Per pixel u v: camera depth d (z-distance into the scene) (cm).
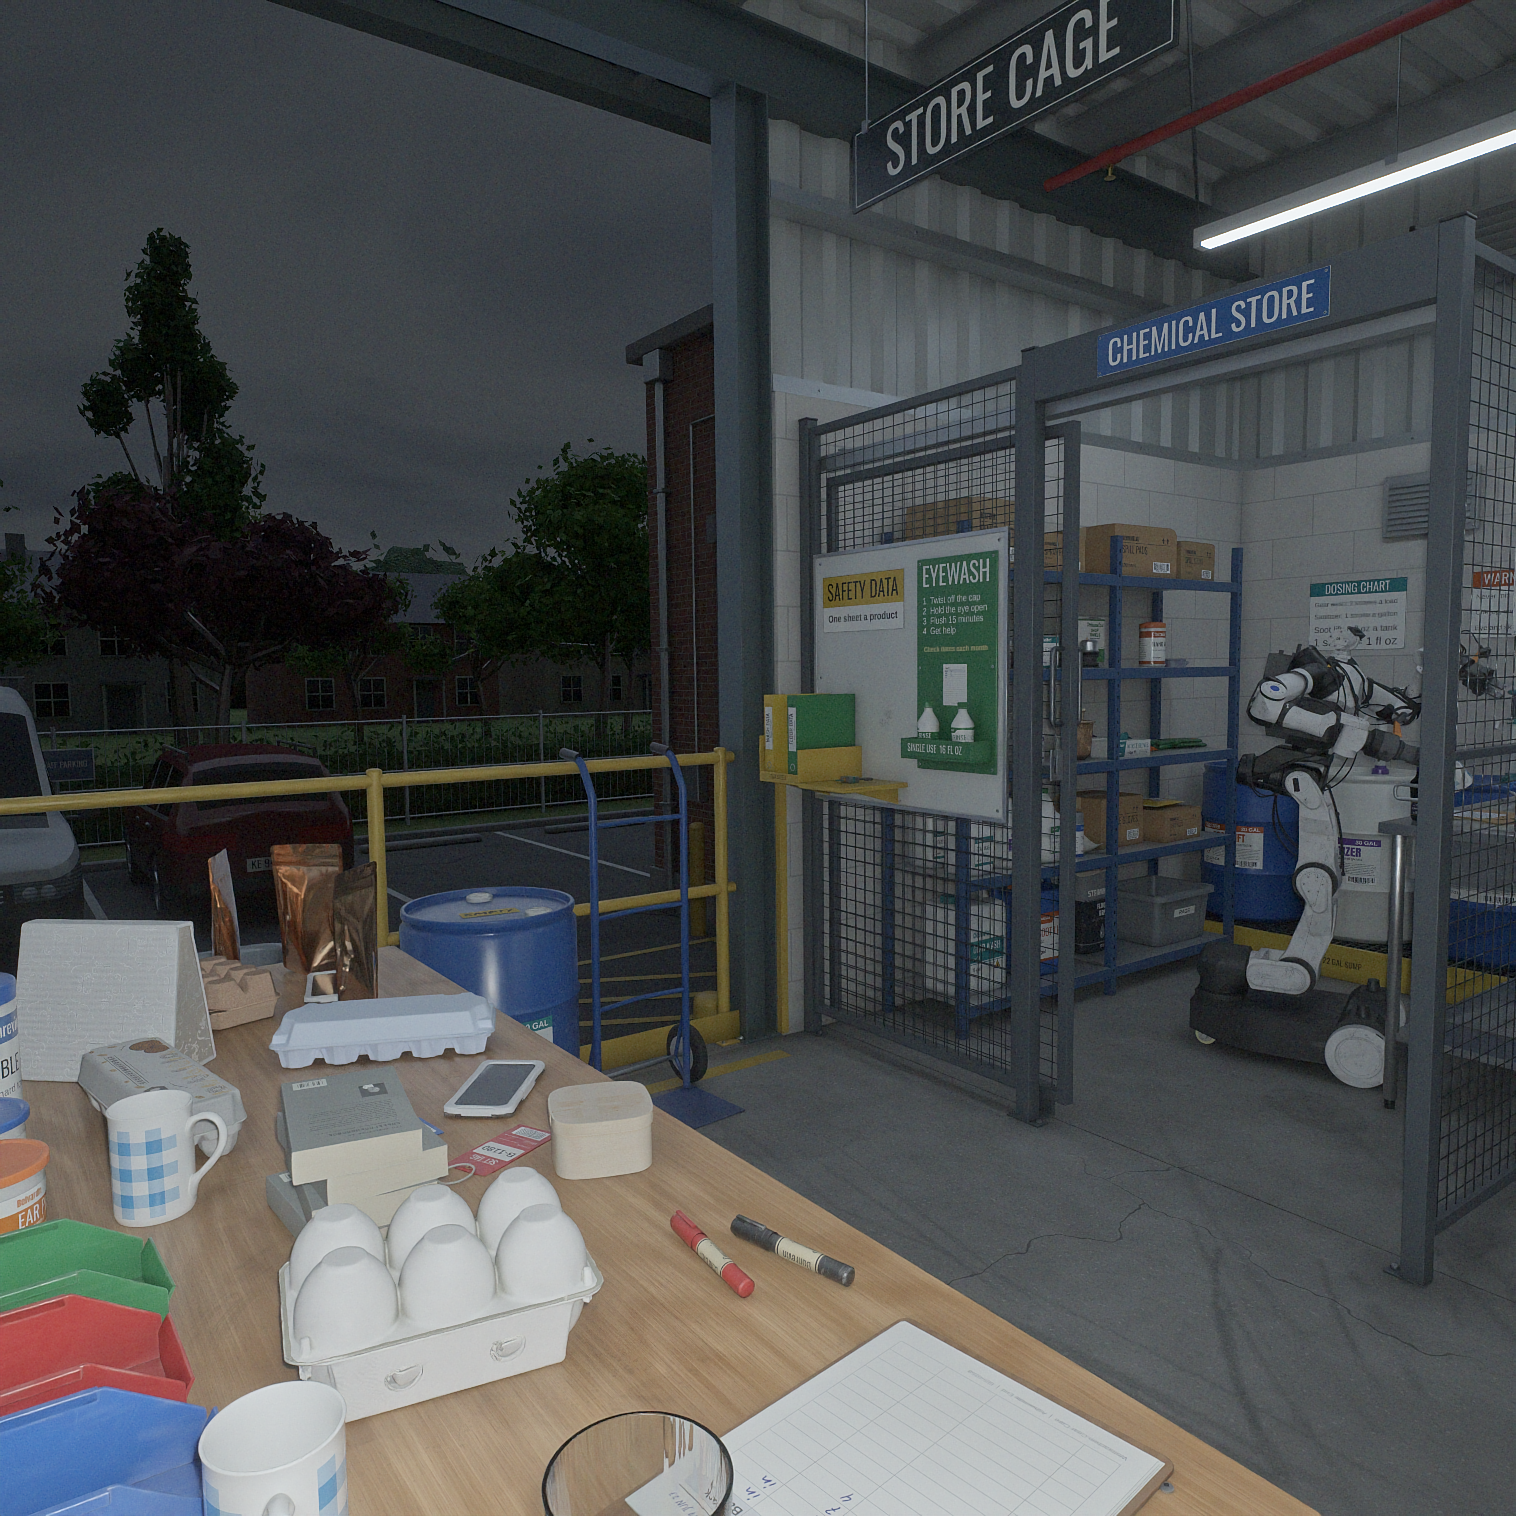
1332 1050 359.4
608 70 426.8
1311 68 354.9
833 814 407.3
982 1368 81.3
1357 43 342.5
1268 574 566.3
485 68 409.3
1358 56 448.9
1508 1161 272.1
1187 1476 70.8
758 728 410.9
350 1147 96.0
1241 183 557.5
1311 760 376.7
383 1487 70.8
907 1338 85.0
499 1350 80.7
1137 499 522.8
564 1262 82.8
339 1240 83.4
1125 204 519.4
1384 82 469.2
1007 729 328.4
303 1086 109.0
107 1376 72.8
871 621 374.0
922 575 352.2
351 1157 96.1
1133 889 525.5
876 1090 359.4
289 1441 64.8
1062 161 491.5
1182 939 500.5
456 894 324.3
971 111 293.7
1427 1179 239.7
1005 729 328.4
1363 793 476.8
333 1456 60.4
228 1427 62.5
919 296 454.5
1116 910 457.7
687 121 450.7
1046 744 494.2
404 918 292.9
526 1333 81.3
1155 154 532.5
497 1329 80.2
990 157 464.7
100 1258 93.3
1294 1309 234.4
